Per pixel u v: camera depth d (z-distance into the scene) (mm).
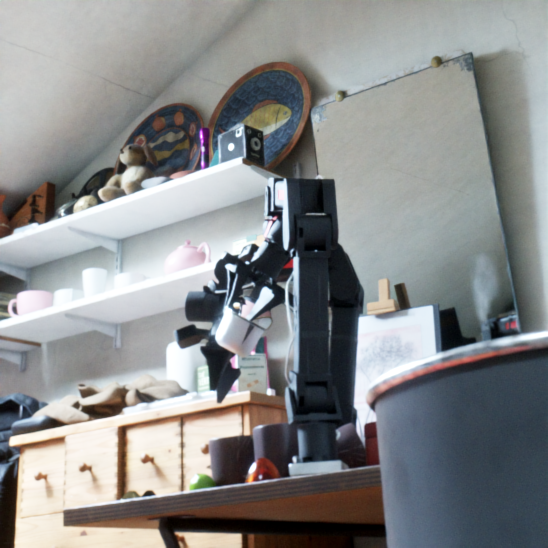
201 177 2985
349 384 2080
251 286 2255
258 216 3138
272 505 1707
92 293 3147
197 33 3448
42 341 3471
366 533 2208
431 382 858
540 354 797
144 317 3276
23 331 3339
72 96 3420
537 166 2647
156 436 2561
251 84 3313
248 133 2979
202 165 3016
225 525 1884
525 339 799
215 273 2242
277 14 3377
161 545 2430
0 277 3760
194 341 2208
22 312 3298
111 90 3472
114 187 3197
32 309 3290
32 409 3044
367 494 1623
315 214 1812
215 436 2460
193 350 2993
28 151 3515
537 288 2538
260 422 2451
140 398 2749
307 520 2042
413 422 870
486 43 2863
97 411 2802
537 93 2718
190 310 2224
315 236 1777
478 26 2898
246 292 3068
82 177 3677
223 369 2107
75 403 2845
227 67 3431
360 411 2535
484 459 798
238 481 2019
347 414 2050
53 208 3562
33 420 2804
